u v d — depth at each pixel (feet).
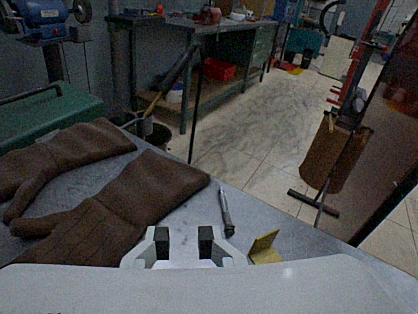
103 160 1.418
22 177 1.139
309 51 13.927
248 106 8.776
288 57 14.974
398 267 3.911
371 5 21.198
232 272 0.355
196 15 5.456
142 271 0.351
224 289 0.323
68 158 1.280
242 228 1.142
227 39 8.995
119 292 0.307
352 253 1.060
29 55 4.158
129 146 1.498
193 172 1.316
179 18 6.080
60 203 1.110
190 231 1.097
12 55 3.906
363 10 21.738
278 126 7.821
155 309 0.287
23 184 1.078
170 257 0.974
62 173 1.279
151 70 7.582
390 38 29.703
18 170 1.176
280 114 8.590
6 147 1.589
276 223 1.186
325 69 14.134
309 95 10.740
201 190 1.321
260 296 0.311
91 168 1.347
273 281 0.336
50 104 2.098
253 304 0.298
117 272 0.343
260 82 11.183
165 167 1.325
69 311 0.272
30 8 3.077
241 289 0.323
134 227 0.988
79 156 1.338
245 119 7.920
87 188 1.220
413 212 5.151
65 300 0.285
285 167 6.078
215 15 5.230
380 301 0.289
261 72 10.661
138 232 0.998
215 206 1.239
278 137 7.248
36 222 0.925
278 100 9.655
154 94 7.195
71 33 3.548
